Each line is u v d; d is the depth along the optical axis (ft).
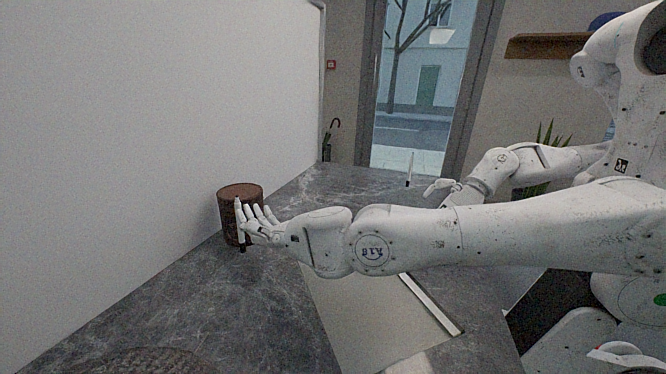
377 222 1.018
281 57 2.811
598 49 1.709
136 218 1.536
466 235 0.953
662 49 1.291
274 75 2.734
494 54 6.945
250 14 2.220
